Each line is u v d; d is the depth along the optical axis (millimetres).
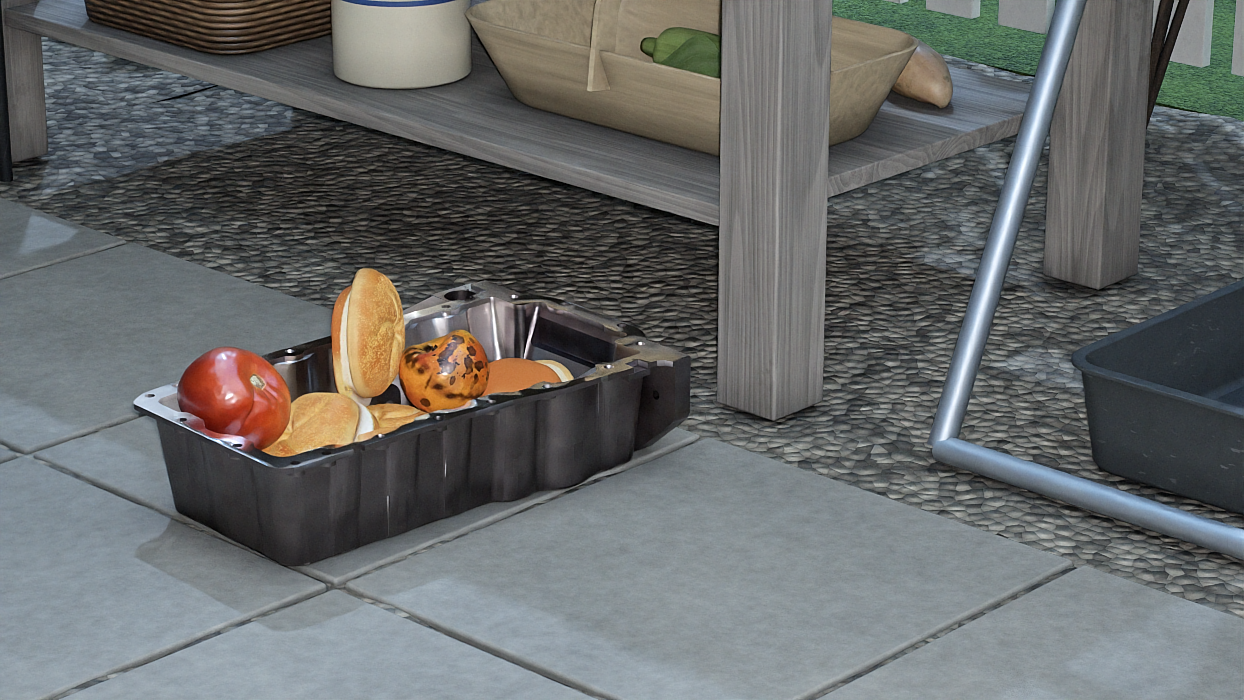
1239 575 2571
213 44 3364
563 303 2877
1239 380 2934
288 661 2410
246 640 2445
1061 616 2487
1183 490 2704
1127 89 3168
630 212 3477
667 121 3038
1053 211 3231
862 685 2372
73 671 2392
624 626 2468
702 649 2429
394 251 3352
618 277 3267
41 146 3649
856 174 2993
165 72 4017
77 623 2472
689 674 2389
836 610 2496
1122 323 3143
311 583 2543
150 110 3853
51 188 3556
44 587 2535
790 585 2540
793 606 2503
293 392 2751
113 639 2445
